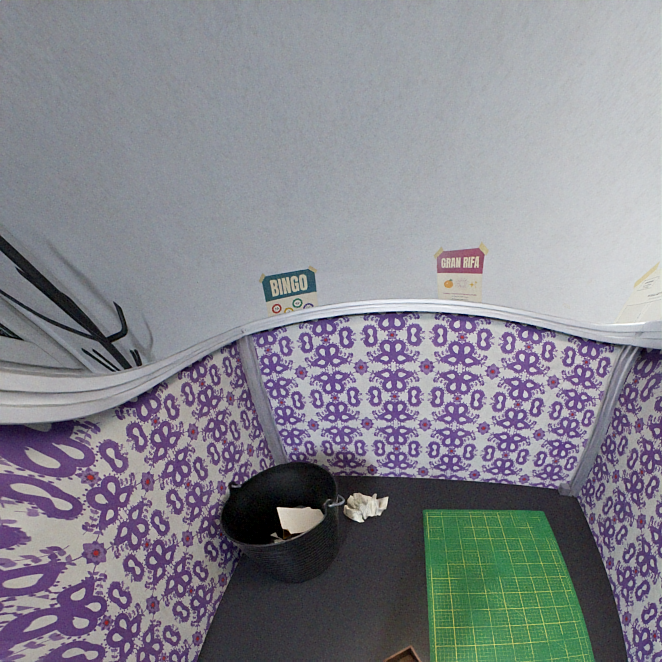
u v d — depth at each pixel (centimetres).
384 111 65.5
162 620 53.5
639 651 54.1
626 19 61.4
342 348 70.9
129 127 76.8
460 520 92.3
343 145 68.5
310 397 84.9
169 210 82.8
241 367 71.4
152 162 78.6
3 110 83.6
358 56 63.7
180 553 60.2
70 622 31.3
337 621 72.4
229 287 94.0
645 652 51.5
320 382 80.4
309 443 100.1
